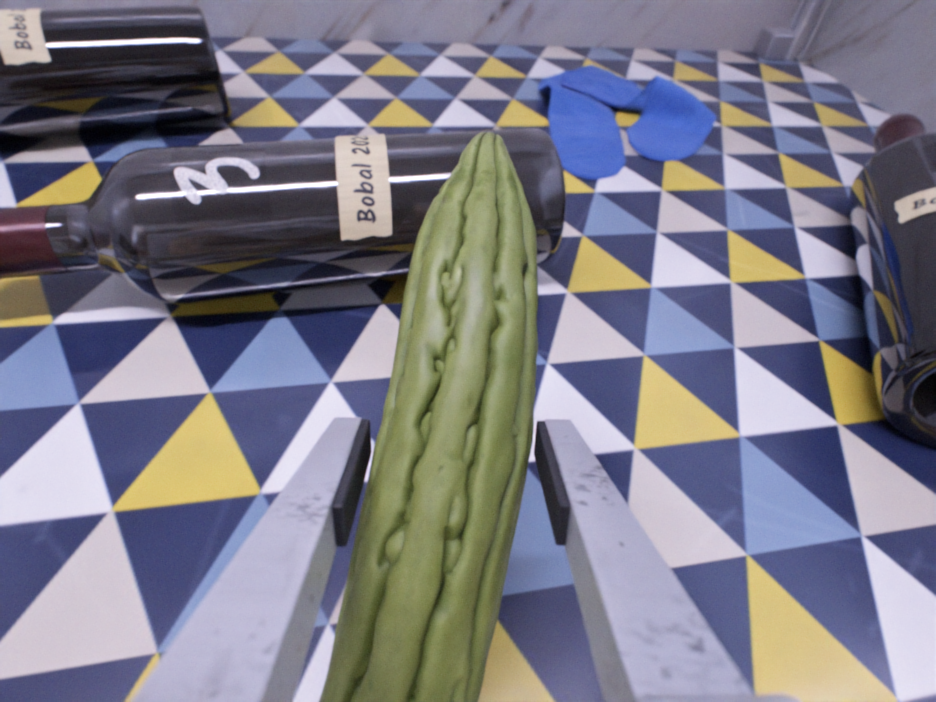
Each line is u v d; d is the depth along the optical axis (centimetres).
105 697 16.0
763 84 56.6
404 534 10.3
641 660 6.6
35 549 18.7
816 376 27.7
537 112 47.1
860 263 30.6
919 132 37.3
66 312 26.4
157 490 20.6
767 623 19.1
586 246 33.9
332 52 52.7
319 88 46.7
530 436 12.3
